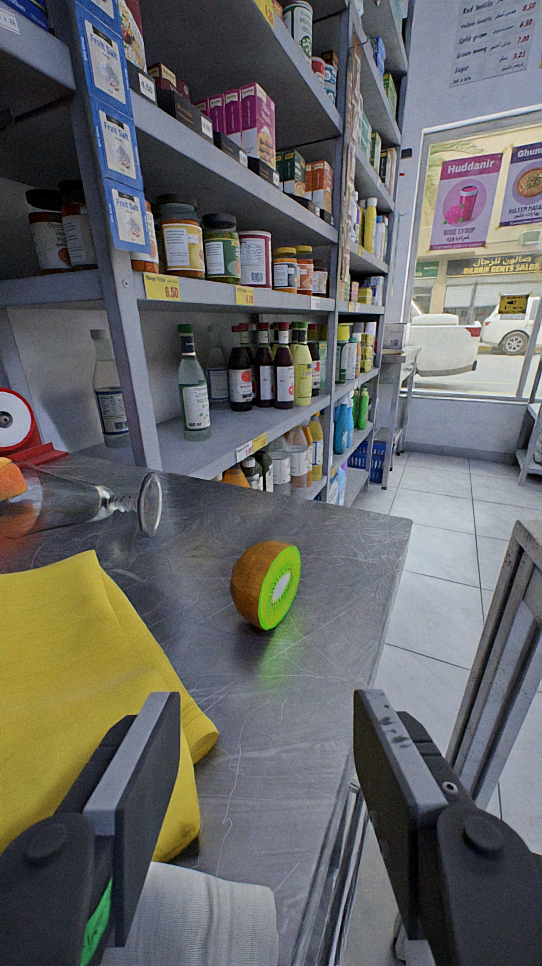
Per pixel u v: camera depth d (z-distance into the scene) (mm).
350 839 216
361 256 1367
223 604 259
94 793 60
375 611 250
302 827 144
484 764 387
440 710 1041
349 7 912
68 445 763
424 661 1191
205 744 171
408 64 1528
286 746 171
